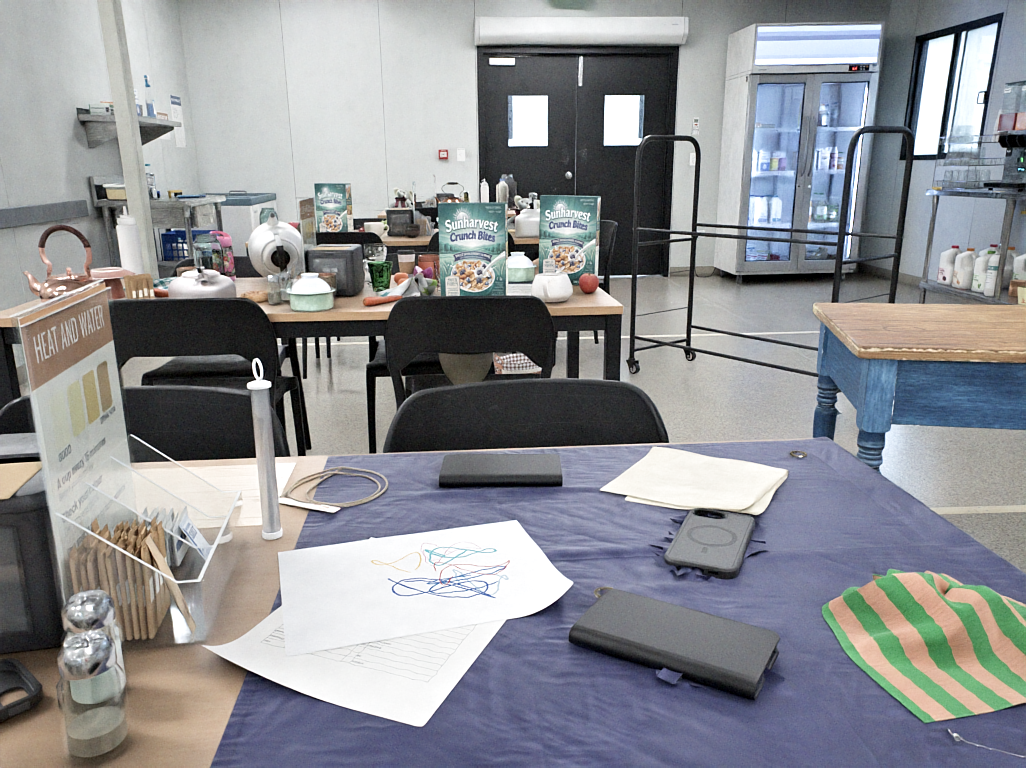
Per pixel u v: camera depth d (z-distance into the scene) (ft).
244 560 3.063
